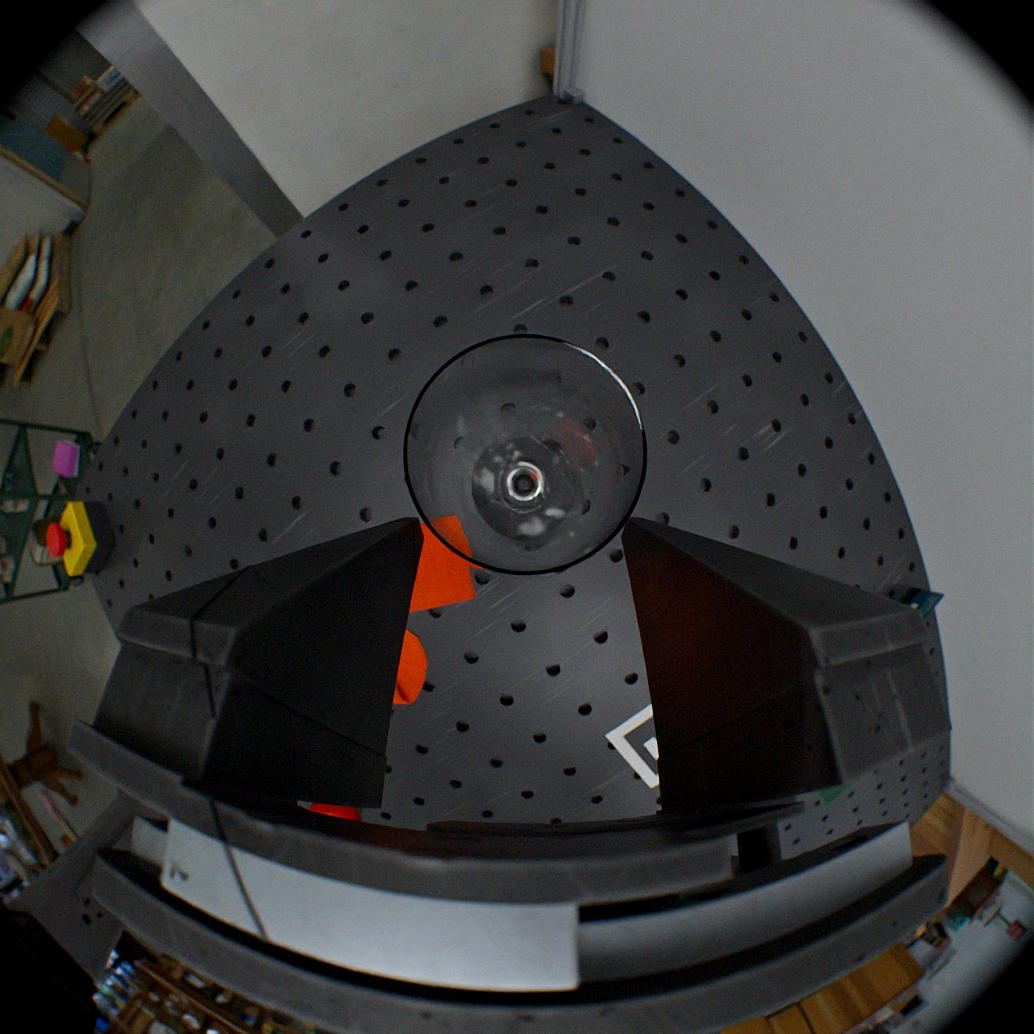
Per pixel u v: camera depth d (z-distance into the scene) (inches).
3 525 29.82
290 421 12.34
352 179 15.01
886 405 10.59
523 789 12.71
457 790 12.76
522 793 12.97
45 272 38.86
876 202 5.75
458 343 12.16
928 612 10.16
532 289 12.04
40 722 53.18
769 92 5.49
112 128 44.64
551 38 10.47
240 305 12.20
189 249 47.21
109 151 45.42
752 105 6.40
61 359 48.47
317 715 2.18
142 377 48.27
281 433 12.36
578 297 12.03
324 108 9.80
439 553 12.32
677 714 2.94
